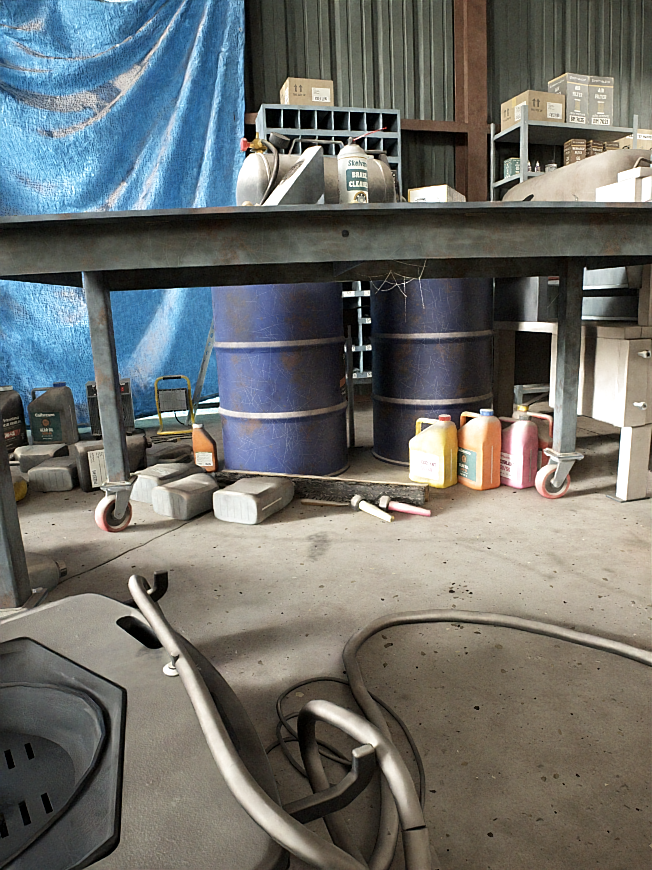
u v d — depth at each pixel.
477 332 2.450
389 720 1.000
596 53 4.279
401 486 2.125
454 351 2.427
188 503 1.980
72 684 0.813
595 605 1.345
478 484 2.196
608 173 1.959
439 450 2.212
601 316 2.228
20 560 1.094
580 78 3.743
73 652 0.865
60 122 3.210
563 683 1.073
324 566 1.618
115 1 3.413
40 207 3.389
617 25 4.241
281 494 2.047
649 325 1.886
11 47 3.154
